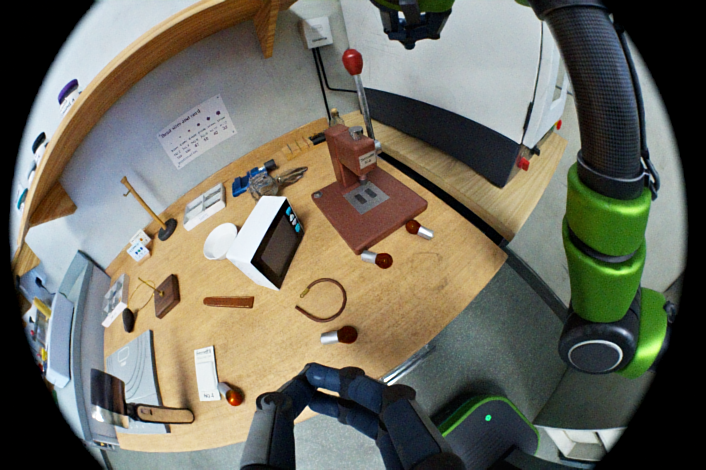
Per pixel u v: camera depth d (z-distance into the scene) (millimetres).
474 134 291
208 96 375
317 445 594
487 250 267
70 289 228
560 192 531
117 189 325
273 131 548
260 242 236
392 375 429
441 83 282
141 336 238
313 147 523
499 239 298
